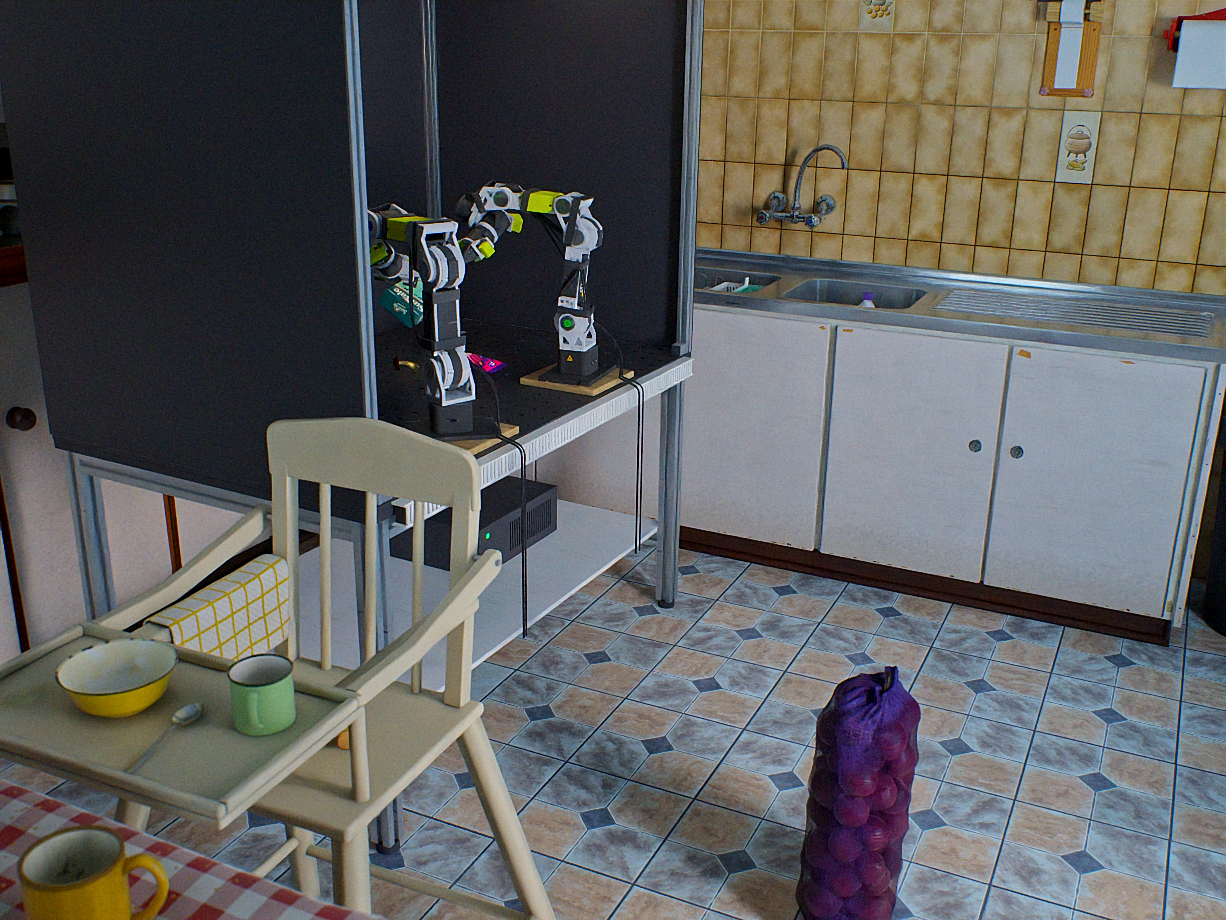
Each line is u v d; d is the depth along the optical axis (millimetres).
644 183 3070
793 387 3387
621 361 2839
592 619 3272
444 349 2359
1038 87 3390
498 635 2677
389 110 3166
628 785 2552
